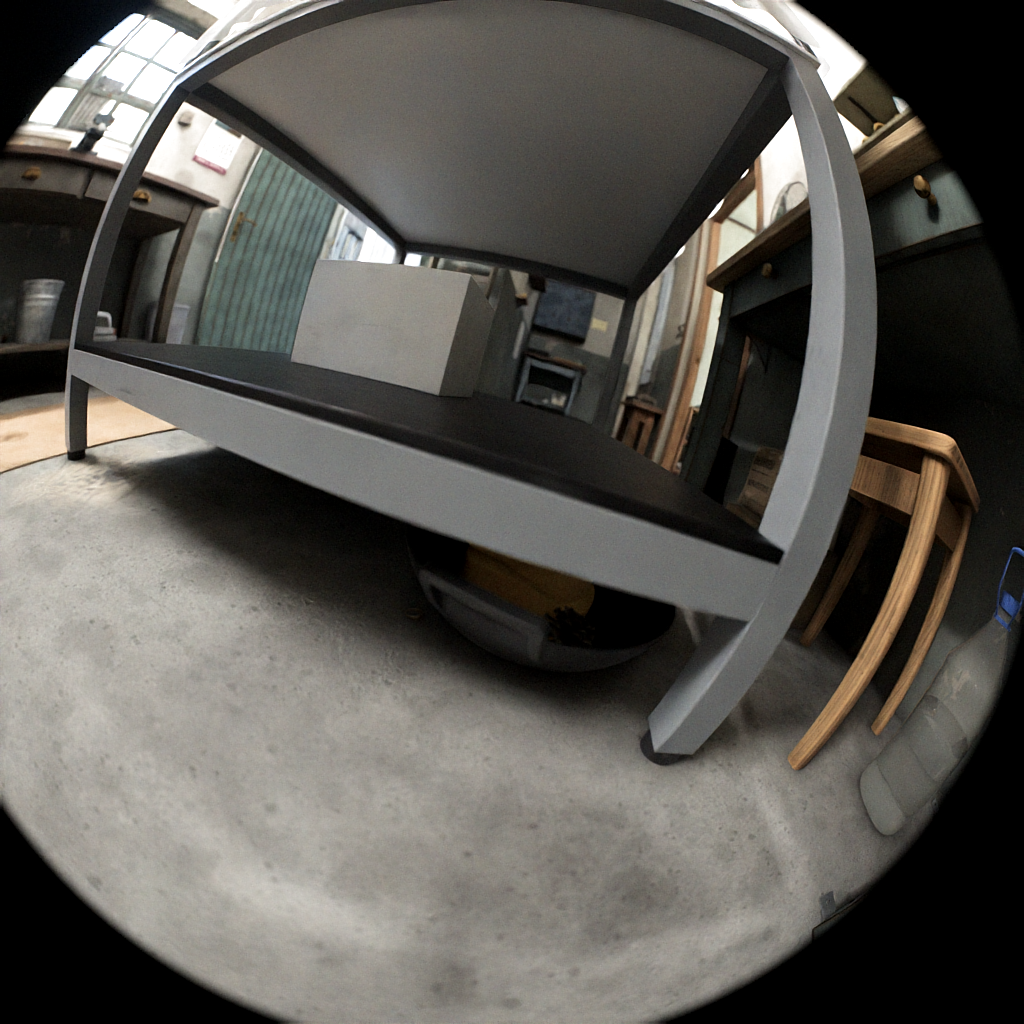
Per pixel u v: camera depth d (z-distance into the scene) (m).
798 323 0.492
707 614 0.578
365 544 0.546
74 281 0.734
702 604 0.209
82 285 0.310
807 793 0.155
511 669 0.363
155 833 0.072
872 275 0.120
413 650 0.356
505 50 0.280
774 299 0.478
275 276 2.049
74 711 0.104
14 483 0.240
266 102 0.400
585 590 0.432
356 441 0.237
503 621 0.246
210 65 0.180
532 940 0.081
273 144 0.554
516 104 0.434
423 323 0.576
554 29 0.207
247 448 0.260
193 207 0.894
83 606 0.197
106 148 0.435
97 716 0.119
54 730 0.073
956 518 0.139
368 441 0.235
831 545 0.510
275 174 1.539
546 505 0.219
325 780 0.184
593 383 4.584
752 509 0.662
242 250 1.657
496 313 2.265
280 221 1.826
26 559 0.173
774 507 0.216
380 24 0.215
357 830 0.152
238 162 1.322
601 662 0.289
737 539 0.195
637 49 0.198
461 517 0.232
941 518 0.148
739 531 0.203
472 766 0.232
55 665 0.120
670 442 2.526
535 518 0.222
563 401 4.446
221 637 0.273
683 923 0.068
